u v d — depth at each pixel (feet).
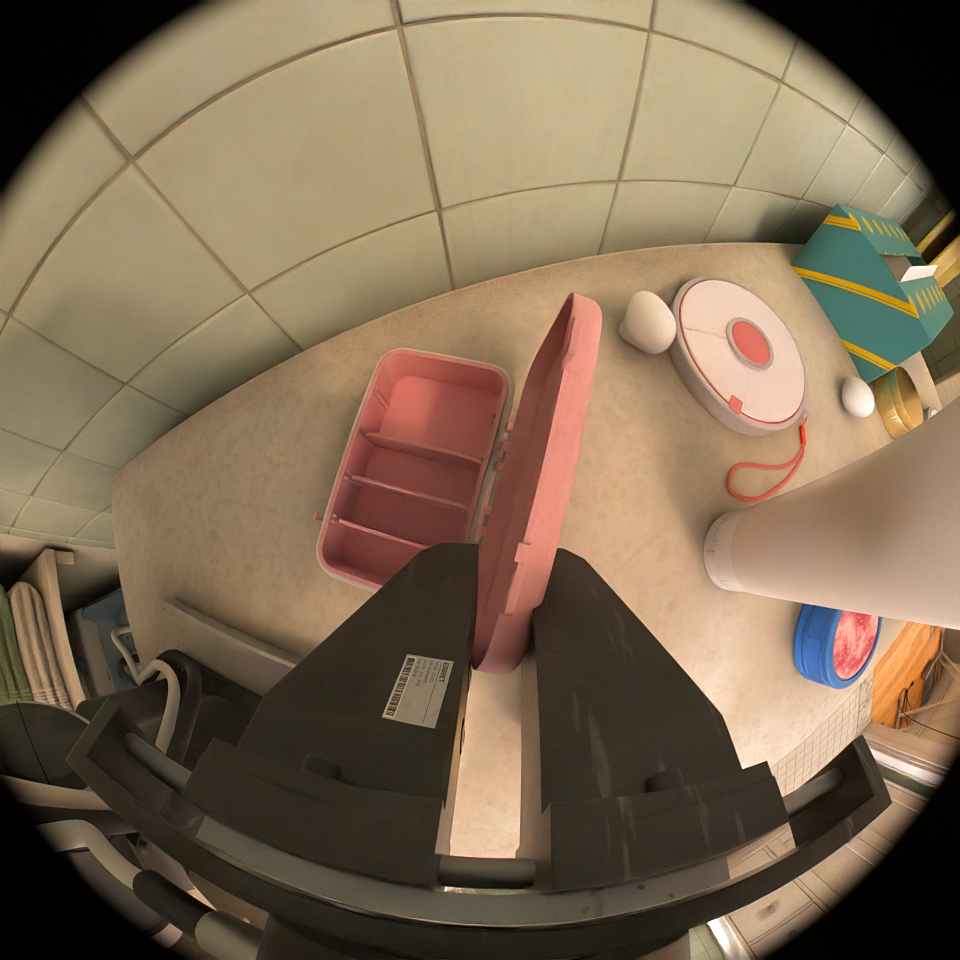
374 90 0.251
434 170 0.423
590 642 0.221
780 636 0.466
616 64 0.236
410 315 0.620
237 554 0.568
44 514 0.639
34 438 0.405
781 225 0.634
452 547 0.327
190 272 0.400
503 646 0.248
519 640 0.249
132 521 0.603
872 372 0.483
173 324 0.473
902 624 0.405
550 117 0.350
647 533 0.525
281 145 0.282
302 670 0.191
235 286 0.484
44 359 0.298
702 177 0.485
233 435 0.610
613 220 0.621
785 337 0.510
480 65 0.243
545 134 0.385
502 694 0.499
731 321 0.514
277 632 0.538
